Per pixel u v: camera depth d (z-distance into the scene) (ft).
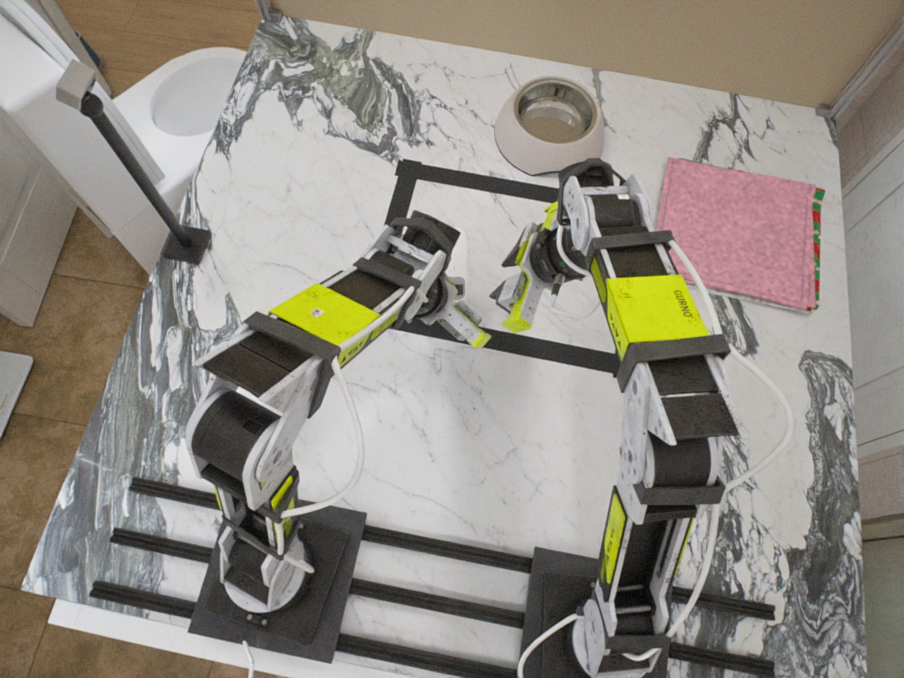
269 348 1.551
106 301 6.420
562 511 2.860
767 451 3.001
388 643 2.605
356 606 2.677
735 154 3.676
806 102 3.809
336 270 3.287
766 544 2.835
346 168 3.536
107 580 2.677
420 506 2.846
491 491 2.883
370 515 2.823
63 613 2.629
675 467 1.619
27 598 5.334
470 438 2.974
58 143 4.305
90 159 4.593
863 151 5.361
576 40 3.723
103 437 2.910
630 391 1.672
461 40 3.885
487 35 3.813
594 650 2.201
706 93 3.849
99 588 2.606
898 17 3.195
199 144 5.616
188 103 6.204
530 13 3.612
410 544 2.718
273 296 3.217
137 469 2.861
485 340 2.654
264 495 1.674
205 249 3.307
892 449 4.420
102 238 6.698
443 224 2.302
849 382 3.152
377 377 3.072
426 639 2.638
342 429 2.968
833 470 2.977
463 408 3.028
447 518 2.830
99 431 2.920
